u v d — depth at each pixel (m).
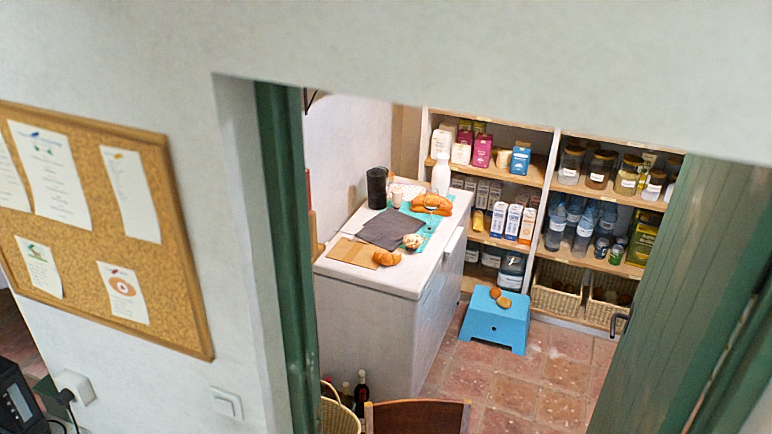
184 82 0.828
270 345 1.182
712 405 0.930
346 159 2.716
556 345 3.182
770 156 0.581
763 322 0.817
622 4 0.560
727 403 0.881
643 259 2.955
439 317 2.852
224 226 0.959
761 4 0.518
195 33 0.775
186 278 1.049
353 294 2.391
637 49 0.576
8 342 3.061
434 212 2.747
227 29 0.752
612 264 2.980
